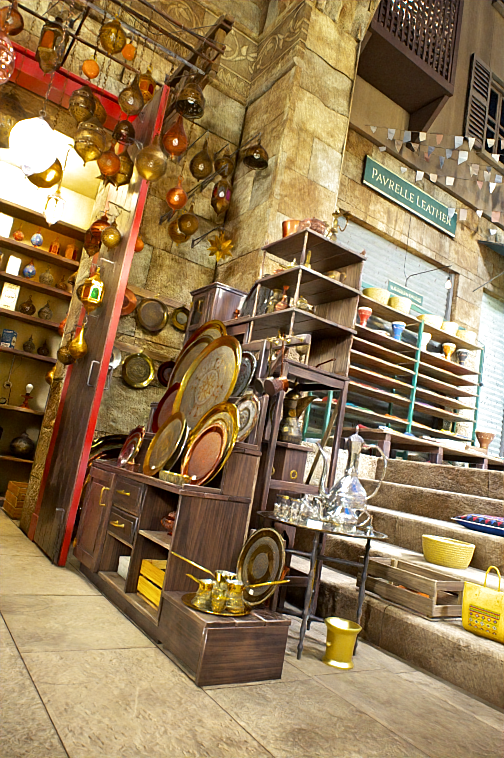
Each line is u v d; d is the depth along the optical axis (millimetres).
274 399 3174
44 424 3854
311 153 4100
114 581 2426
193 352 3396
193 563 1961
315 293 3093
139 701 1519
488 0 7764
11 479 4917
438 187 6865
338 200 5865
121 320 3913
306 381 3142
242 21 4672
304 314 2751
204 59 3359
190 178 4284
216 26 3476
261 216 3929
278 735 1462
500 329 7724
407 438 4697
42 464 3625
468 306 7112
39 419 5076
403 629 2328
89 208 5427
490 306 7613
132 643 1954
